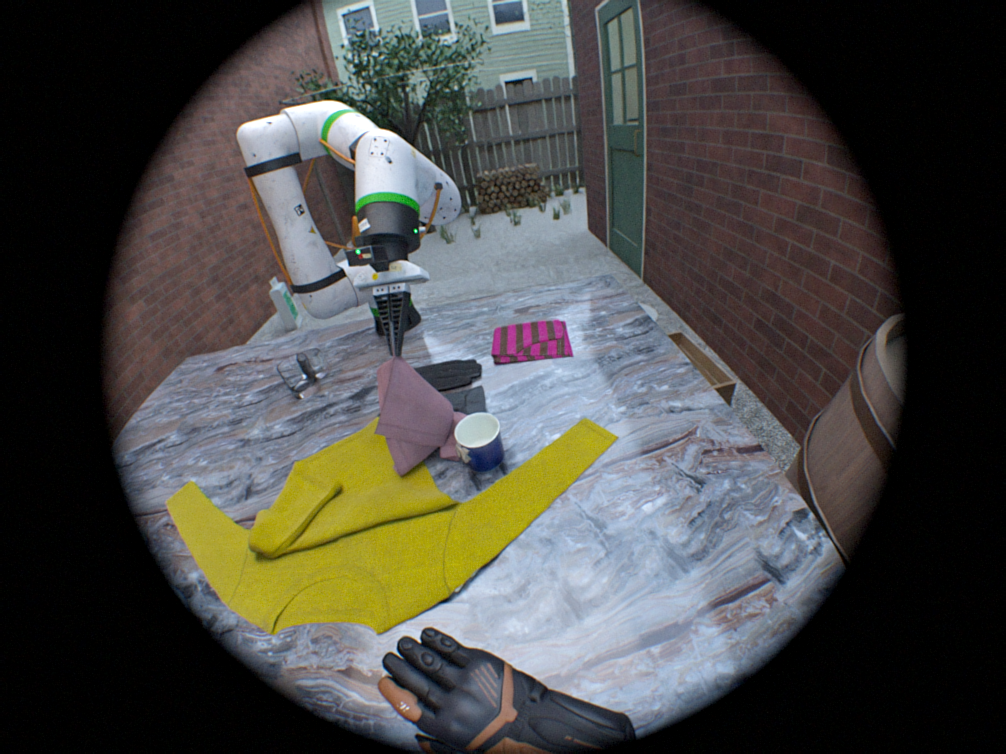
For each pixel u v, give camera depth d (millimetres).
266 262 3564
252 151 706
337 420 803
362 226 525
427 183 598
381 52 3445
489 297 1227
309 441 757
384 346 1058
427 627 405
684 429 621
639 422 653
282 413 859
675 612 390
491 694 318
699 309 2000
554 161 5868
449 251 4325
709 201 1687
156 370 2112
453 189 668
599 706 297
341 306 964
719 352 1862
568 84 5222
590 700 330
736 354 1706
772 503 474
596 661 363
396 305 555
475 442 669
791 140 1073
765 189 1280
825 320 1112
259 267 3437
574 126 5536
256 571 508
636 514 507
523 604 431
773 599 370
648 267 2623
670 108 1826
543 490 566
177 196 2408
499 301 1187
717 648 344
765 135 1196
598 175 3367
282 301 2989
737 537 447
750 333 1566
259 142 701
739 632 351
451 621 426
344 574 493
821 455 542
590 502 537
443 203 654
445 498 552
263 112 3677
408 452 617
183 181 2471
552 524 518
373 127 744
